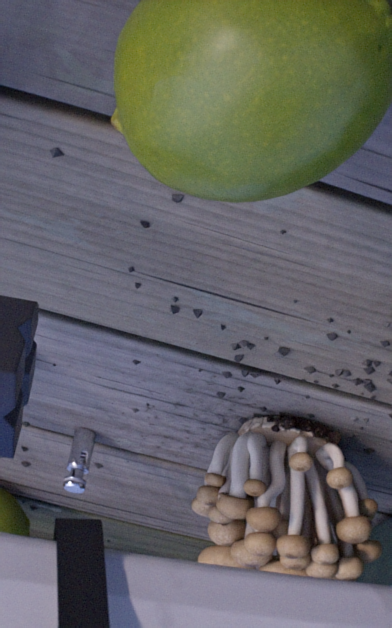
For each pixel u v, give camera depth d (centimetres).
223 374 42.7
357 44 19.0
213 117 19.5
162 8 19.9
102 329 41.4
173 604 9.1
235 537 43.8
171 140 20.3
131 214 33.2
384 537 53.6
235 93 19.1
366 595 9.5
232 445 45.3
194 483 56.0
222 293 36.9
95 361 43.7
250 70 18.9
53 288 38.5
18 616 8.7
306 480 44.6
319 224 32.0
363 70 19.2
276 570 43.6
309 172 20.7
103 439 52.0
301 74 18.9
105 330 41.4
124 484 58.1
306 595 9.4
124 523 65.7
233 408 45.9
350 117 19.7
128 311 39.3
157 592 9.2
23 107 29.0
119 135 29.6
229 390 44.2
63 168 31.4
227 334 39.7
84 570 9.1
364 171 29.2
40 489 61.7
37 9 25.2
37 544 9.5
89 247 35.5
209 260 35.0
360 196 31.1
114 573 9.3
